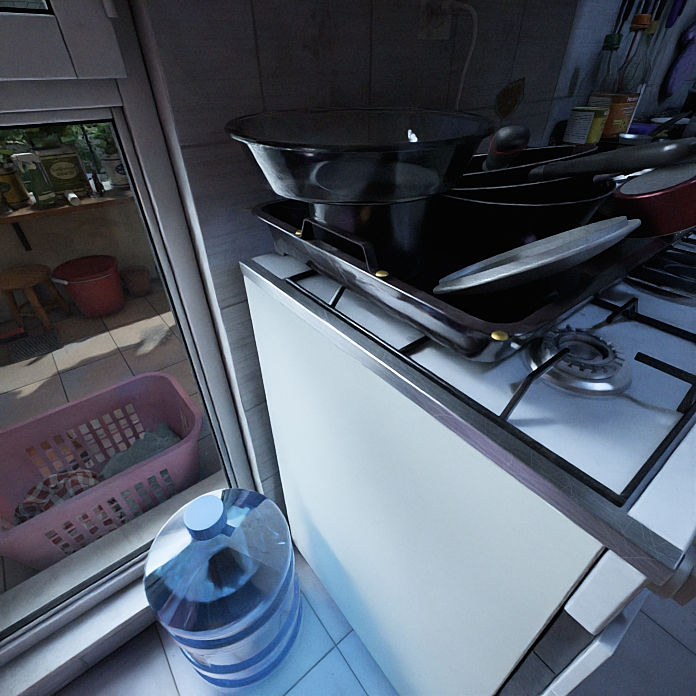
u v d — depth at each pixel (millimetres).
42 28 424
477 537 387
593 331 451
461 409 346
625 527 260
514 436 326
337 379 494
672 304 497
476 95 822
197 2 470
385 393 418
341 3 571
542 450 309
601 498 276
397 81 688
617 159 345
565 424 339
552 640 384
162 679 888
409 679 737
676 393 369
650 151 313
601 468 303
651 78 1265
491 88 840
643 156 319
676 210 412
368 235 412
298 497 868
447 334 342
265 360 686
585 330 453
